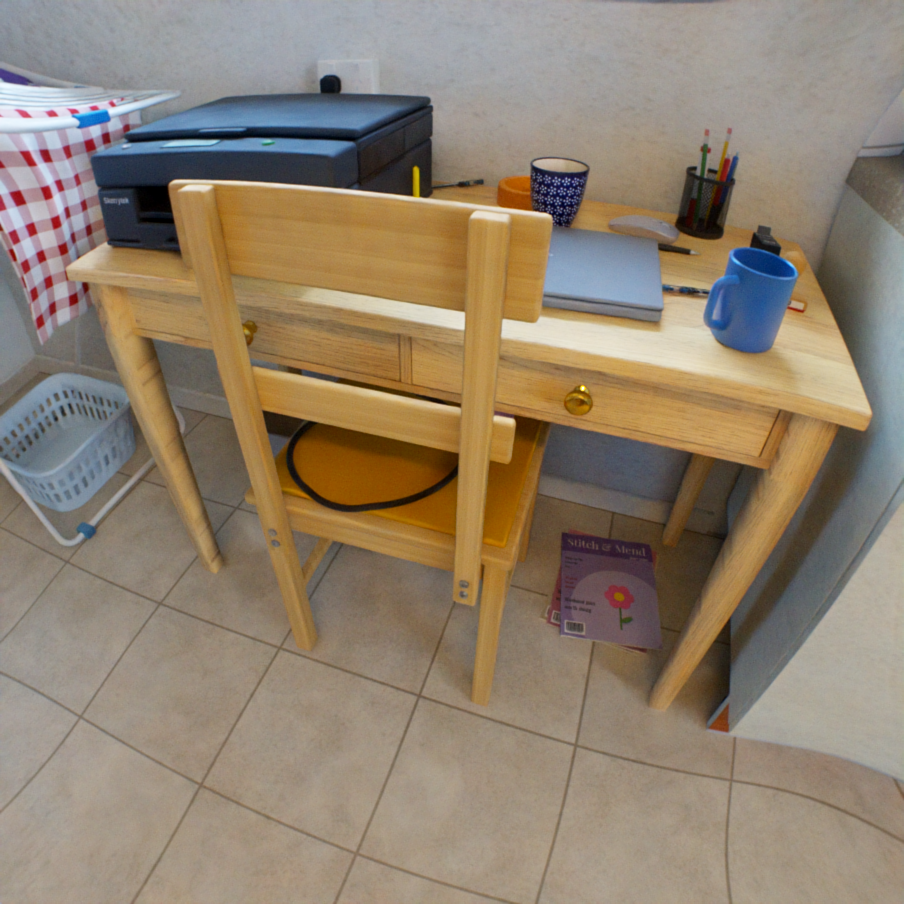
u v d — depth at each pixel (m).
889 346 0.627
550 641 1.185
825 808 0.910
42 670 1.078
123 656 1.127
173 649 1.149
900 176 0.707
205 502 1.461
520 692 1.102
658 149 0.934
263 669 1.126
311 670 1.127
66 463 1.314
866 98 0.784
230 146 0.699
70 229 0.930
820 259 0.942
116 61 1.113
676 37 0.804
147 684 1.085
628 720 1.060
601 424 0.721
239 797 0.935
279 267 0.586
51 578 1.258
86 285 1.012
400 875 0.850
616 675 1.130
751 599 0.995
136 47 1.080
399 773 0.984
